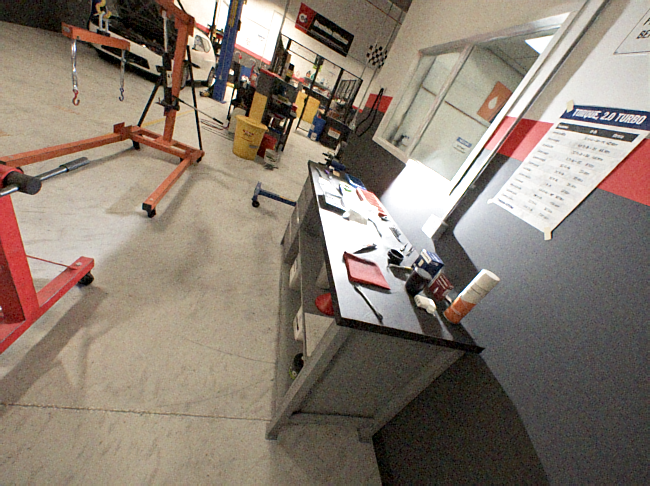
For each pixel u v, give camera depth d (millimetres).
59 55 4609
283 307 1709
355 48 11744
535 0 1239
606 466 619
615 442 617
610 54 871
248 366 1433
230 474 1038
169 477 960
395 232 1549
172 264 1797
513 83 3326
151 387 1164
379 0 10930
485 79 3259
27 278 980
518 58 2936
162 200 2360
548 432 734
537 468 734
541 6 1196
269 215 3012
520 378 837
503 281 982
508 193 1070
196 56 6896
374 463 1300
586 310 735
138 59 5472
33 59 3898
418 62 2349
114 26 5669
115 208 2012
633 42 818
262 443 1169
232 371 1374
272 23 10911
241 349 1498
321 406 1197
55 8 5747
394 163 2103
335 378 1076
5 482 803
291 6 10690
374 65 12197
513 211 1026
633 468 582
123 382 1135
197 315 1557
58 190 1911
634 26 829
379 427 1302
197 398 1205
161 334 1374
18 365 1036
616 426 622
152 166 2789
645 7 818
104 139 2468
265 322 1729
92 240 1677
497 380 899
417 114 3390
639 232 683
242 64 11553
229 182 3286
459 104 3386
